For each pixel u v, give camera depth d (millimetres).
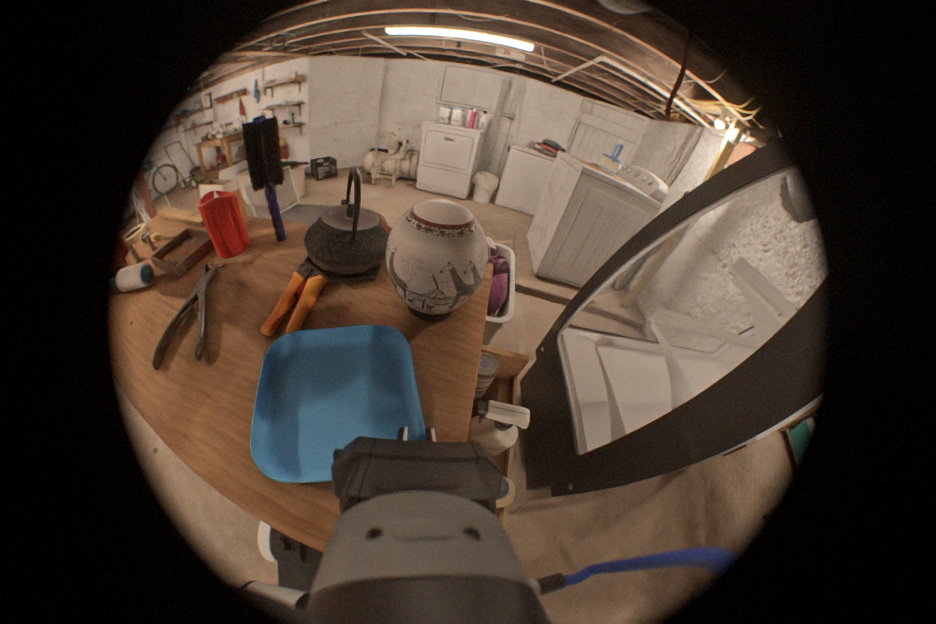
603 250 1606
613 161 1255
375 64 2235
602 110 2291
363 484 102
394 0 715
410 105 2814
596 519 809
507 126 2919
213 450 146
